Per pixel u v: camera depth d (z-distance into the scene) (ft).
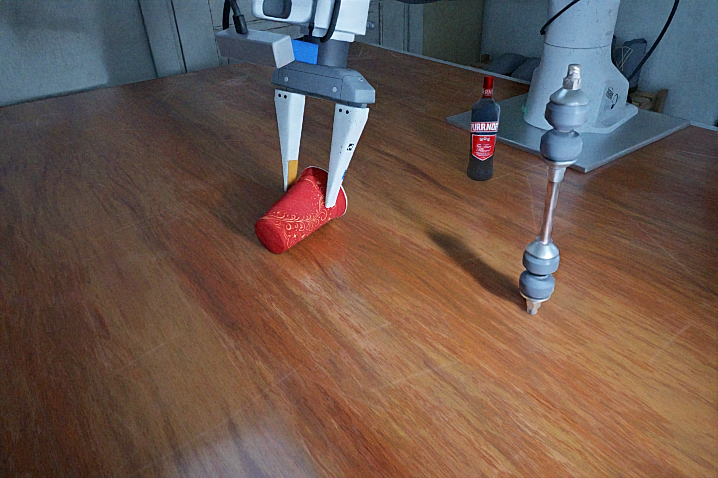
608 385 1.497
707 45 5.560
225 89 4.234
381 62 4.793
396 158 2.924
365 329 1.735
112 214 2.490
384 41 6.677
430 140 3.132
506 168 2.756
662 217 2.271
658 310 1.760
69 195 2.682
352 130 1.987
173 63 5.134
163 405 1.497
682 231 2.170
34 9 4.327
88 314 1.859
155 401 1.511
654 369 1.541
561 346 1.634
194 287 1.971
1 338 1.770
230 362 1.631
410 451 1.338
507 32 7.395
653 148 2.899
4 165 3.051
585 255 2.049
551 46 2.950
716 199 2.386
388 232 2.253
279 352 1.659
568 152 1.412
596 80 2.927
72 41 4.577
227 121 3.567
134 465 1.337
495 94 3.845
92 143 3.304
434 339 1.682
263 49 1.682
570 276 1.938
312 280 1.979
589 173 2.666
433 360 1.604
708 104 5.744
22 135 3.477
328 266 2.053
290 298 1.891
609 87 3.006
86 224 2.417
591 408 1.431
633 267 1.971
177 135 3.371
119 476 1.312
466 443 1.352
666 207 2.342
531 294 1.677
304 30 1.951
